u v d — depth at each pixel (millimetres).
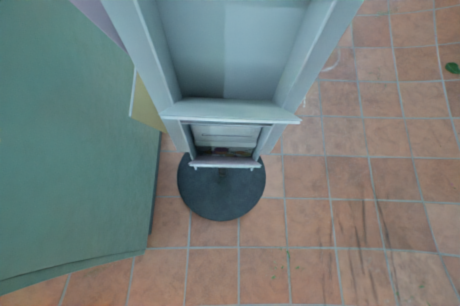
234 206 1090
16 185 364
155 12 223
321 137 1243
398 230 1141
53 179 425
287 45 271
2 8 368
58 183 437
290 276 1049
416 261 1110
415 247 1127
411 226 1151
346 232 1120
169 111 230
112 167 634
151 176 981
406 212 1168
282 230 1098
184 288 1006
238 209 1090
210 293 1007
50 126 416
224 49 277
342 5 233
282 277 1046
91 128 532
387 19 1480
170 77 284
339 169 1202
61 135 441
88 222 533
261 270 1046
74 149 476
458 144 1288
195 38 262
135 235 823
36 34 404
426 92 1362
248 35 258
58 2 457
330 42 273
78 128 487
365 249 1107
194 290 1006
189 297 998
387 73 1381
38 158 394
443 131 1302
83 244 521
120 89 675
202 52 281
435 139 1286
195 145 561
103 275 998
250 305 1008
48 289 980
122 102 688
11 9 378
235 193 1100
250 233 1083
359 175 1201
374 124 1287
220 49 277
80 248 512
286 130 1239
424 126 1304
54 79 428
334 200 1158
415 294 1074
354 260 1089
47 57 417
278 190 1148
